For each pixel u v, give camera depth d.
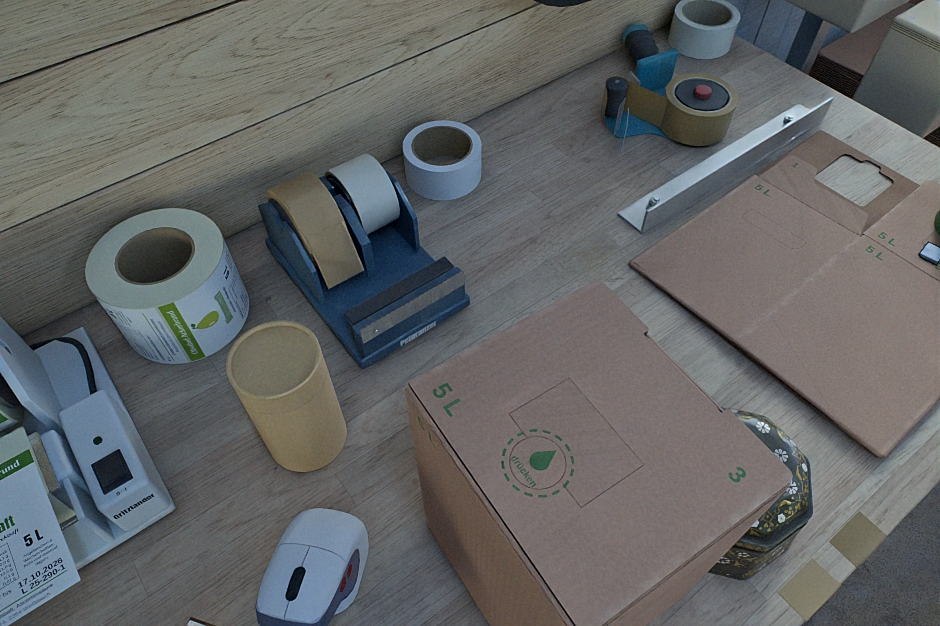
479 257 0.841
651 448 0.405
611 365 0.440
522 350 0.448
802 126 0.961
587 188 0.914
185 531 0.638
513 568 0.396
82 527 0.625
